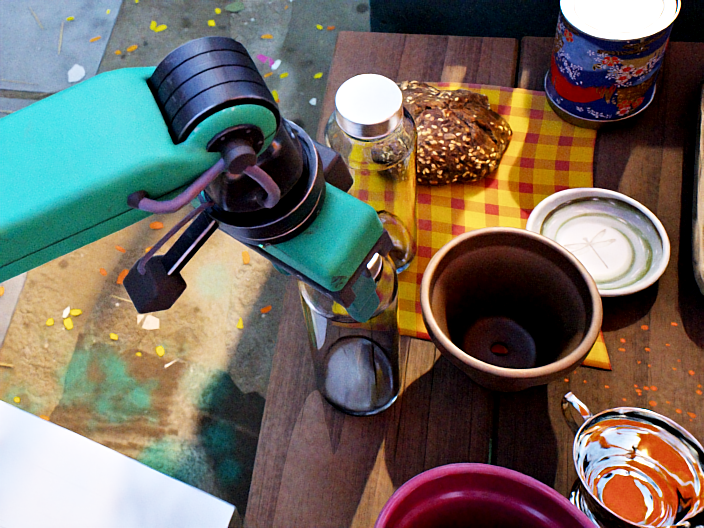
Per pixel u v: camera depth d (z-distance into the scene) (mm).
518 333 809
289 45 2028
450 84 966
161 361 1695
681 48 934
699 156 837
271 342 1670
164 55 2091
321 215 559
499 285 798
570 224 849
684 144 880
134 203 481
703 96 867
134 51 2117
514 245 768
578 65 855
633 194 864
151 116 489
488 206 885
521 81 952
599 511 684
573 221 850
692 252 799
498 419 784
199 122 475
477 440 778
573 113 899
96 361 1720
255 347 1672
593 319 710
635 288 794
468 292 801
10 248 485
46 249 495
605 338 801
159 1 2184
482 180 901
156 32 2134
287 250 558
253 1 2119
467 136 886
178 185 487
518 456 766
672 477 699
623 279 813
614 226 840
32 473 1023
